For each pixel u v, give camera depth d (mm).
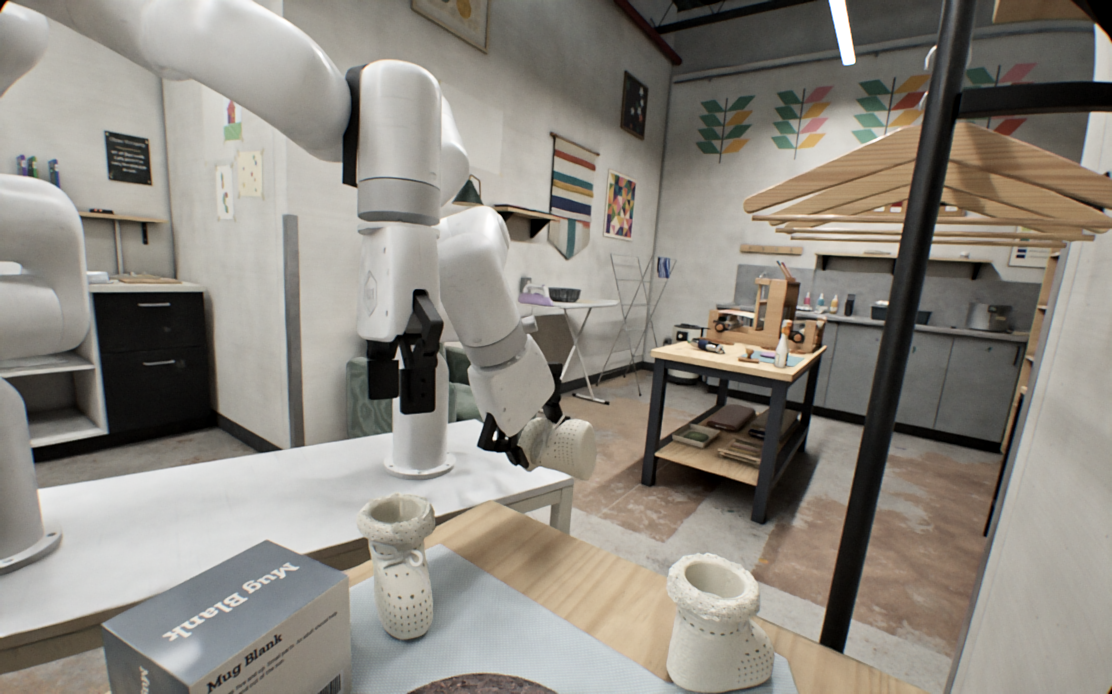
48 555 546
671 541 2135
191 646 288
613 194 4654
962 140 512
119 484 718
